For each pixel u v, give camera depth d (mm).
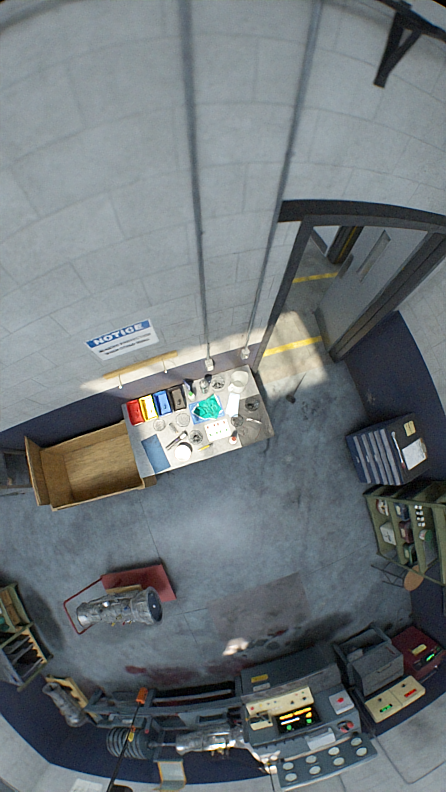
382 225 860
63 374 1357
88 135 320
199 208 653
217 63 208
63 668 2211
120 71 182
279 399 3135
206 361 1901
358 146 464
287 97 313
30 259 593
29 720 1139
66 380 1437
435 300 1520
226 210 701
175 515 2838
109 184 482
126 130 345
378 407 2811
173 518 2830
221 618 2541
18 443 2167
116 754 953
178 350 1612
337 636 2439
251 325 1548
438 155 419
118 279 861
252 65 217
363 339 2604
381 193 674
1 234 453
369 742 706
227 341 1713
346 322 2606
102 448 2890
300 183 628
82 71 149
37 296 753
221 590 2639
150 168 478
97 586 2608
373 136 414
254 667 2263
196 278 1013
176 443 2094
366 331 2372
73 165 382
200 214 693
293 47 154
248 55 188
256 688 1852
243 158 511
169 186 555
